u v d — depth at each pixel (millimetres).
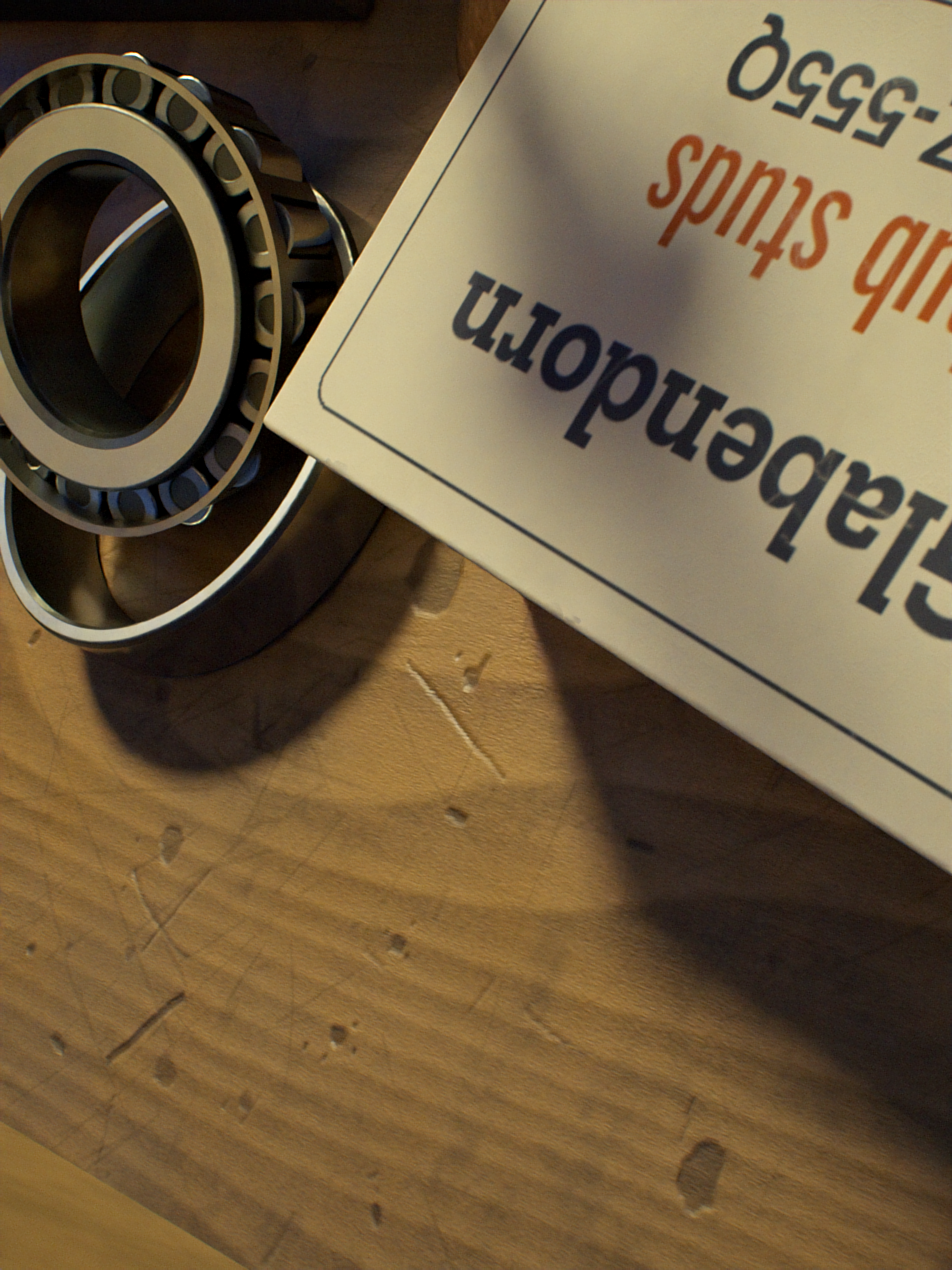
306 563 343
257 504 368
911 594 220
